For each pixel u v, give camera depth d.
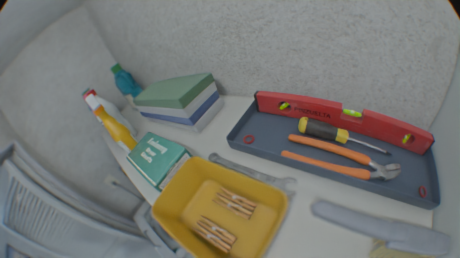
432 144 0.091
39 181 0.342
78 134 0.644
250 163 0.278
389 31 0.089
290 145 0.271
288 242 0.168
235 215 0.218
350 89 0.232
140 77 0.708
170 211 0.223
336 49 0.192
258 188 0.184
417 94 0.111
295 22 0.197
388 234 0.072
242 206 0.219
